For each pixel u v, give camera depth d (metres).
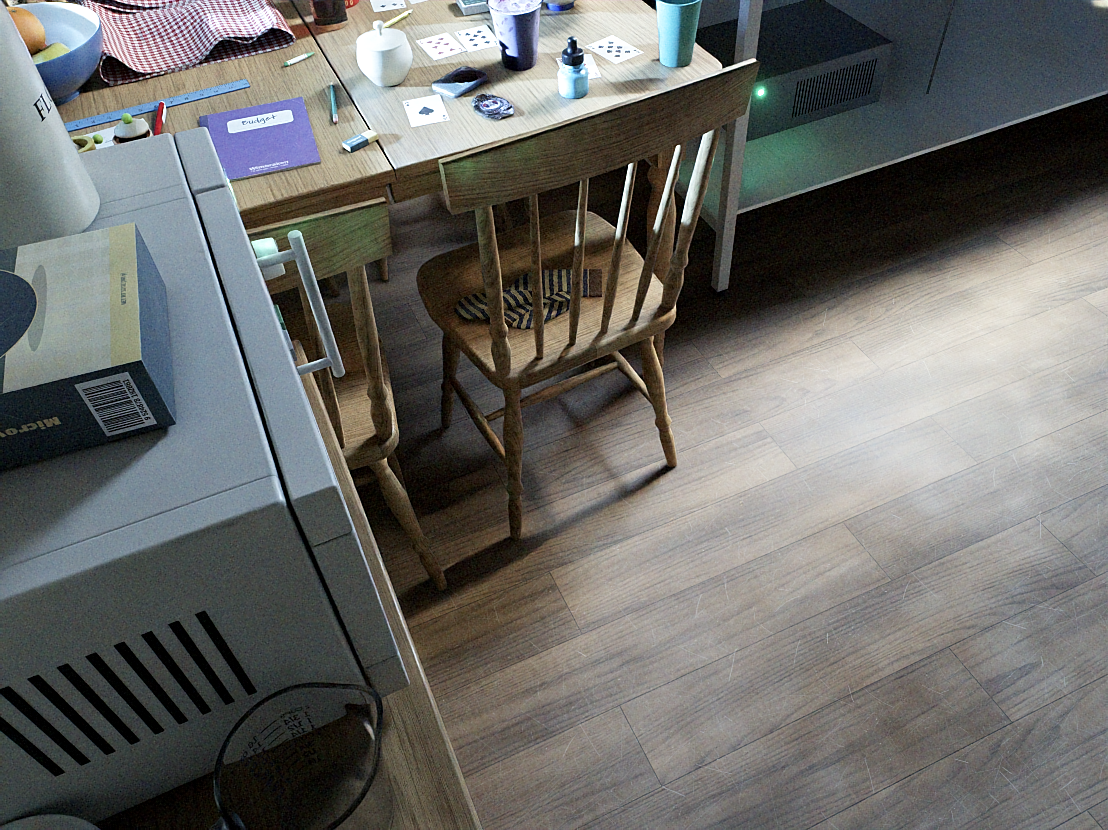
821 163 2.275
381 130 1.455
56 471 0.554
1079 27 2.687
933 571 1.717
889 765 1.475
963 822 1.412
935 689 1.559
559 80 1.488
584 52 1.607
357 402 1.465
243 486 0.539
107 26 1.674
